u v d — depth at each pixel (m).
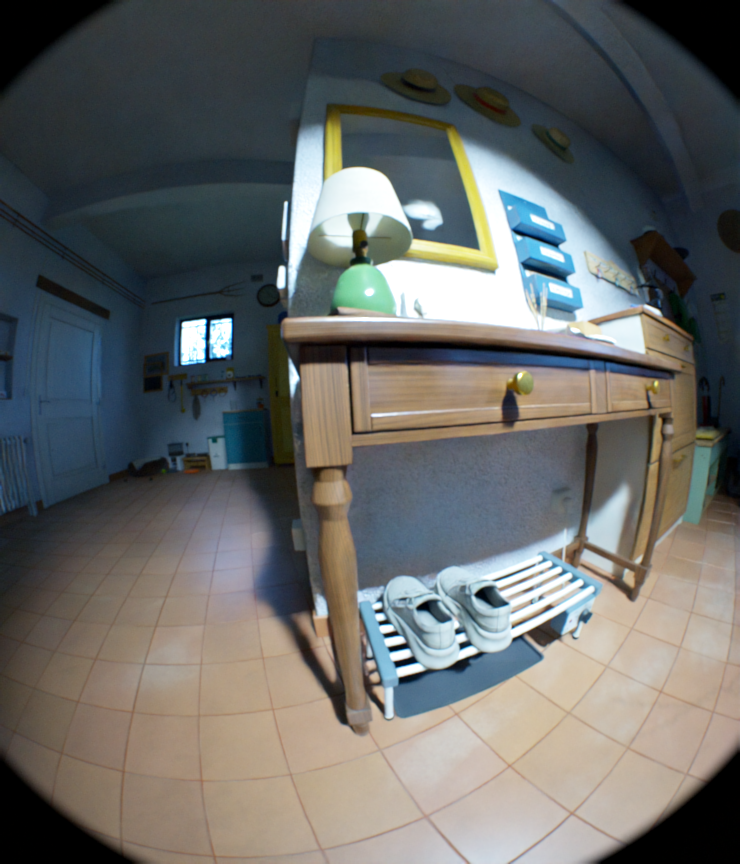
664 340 0.659
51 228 1.077
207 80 0.690
